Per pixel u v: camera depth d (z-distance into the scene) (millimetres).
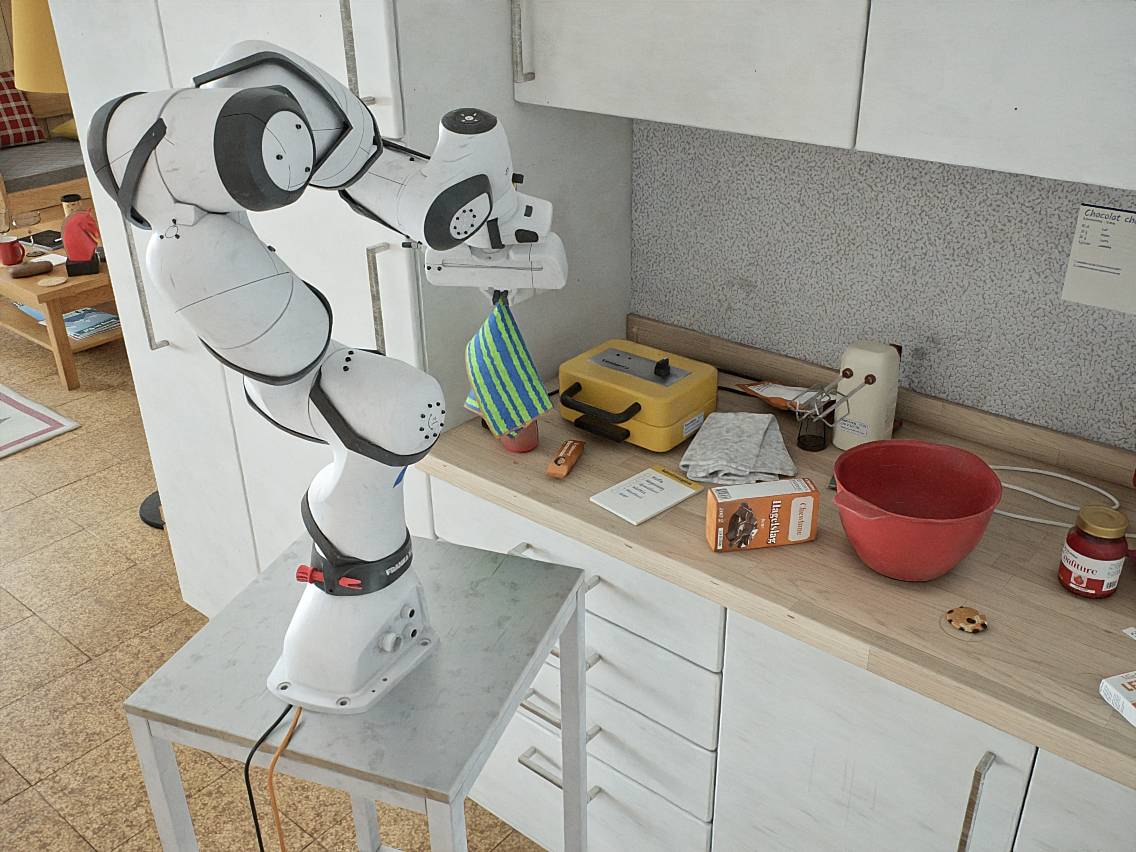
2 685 2608
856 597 1385
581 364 1807
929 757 1340
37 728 2472
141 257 2201
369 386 1123
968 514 1452
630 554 1518
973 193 1626
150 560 3081
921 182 1673
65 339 4056
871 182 1726
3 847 2166
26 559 3096
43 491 3444
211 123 903
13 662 2684
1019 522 1539
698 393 1745
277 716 1217
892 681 1296
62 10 2043
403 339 1727
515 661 1296
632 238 2089
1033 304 1629
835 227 1797
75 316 4396
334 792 2283
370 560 1244
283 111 918
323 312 1079
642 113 1566
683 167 1951
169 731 1237
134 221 984
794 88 1396
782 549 1487
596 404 1770
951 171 1636
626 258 2094
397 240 1645
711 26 1441
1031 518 1539
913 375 1804
